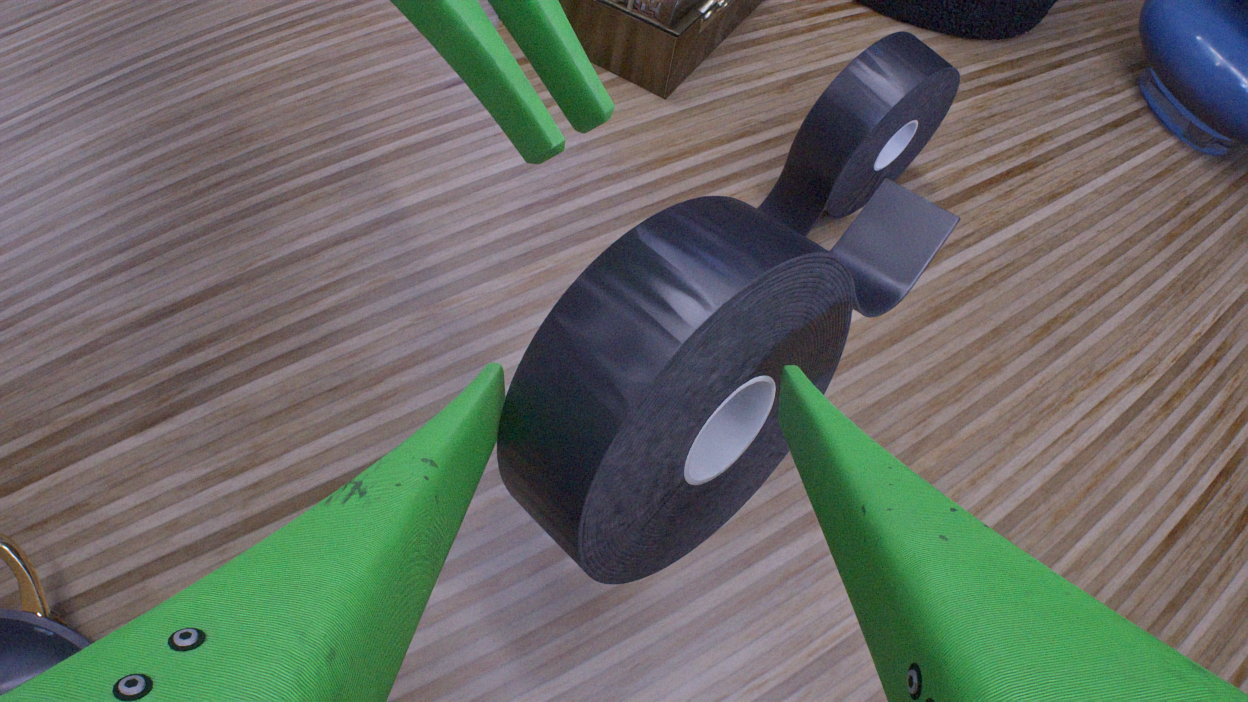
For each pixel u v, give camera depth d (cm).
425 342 28.7
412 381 27.8
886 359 30.3
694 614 24.6
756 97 37.3
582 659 23.5
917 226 19.8
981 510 27.4
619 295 13.2
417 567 9.3
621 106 36.0
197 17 37.3
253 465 25.5
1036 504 27.7
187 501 24.5
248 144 32.8
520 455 14.2
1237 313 34.4
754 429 17.0
